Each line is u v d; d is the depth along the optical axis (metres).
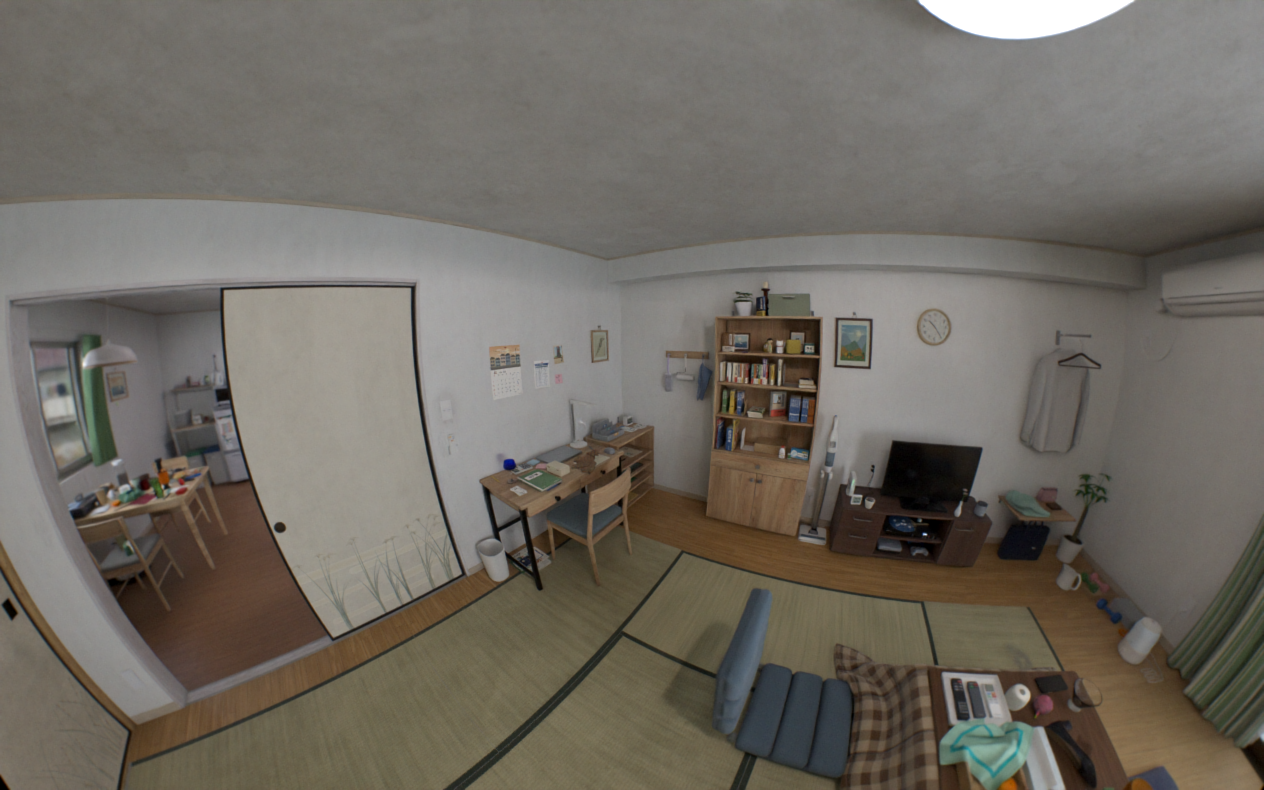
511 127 0.755
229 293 0.560
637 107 0.715
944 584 1.081
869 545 1.546
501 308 1.859
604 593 1.602
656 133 0.858
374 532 1.151
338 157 0.612
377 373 1.226
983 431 1.301
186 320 1.305
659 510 2.602
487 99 0.598
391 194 0.989
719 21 0.379
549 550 2.009
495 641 1.143
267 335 0.734
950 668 0.444
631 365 3.008
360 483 1.123
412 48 0.345
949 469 1.327
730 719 0.610
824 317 1.970
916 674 0.500
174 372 1.188
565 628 1.304
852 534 1.622
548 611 1.420
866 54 0.361
